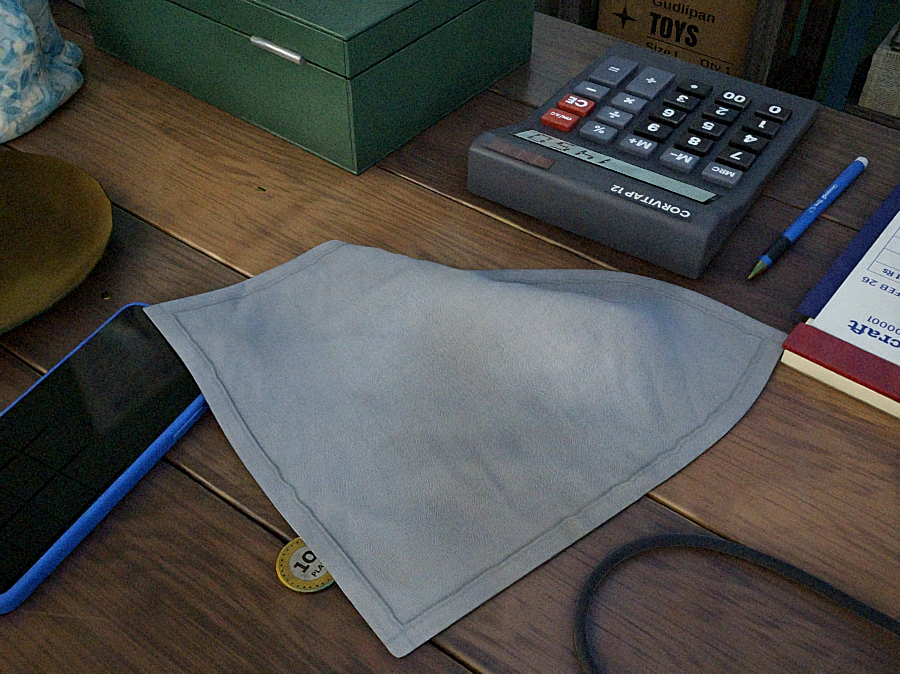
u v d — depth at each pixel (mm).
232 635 380
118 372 466
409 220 564
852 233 555
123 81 673
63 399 454
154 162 605
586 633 376
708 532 414
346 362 481
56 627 382
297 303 511
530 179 547
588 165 546
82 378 463
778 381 474
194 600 391
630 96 622
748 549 401
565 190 537
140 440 436
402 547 406
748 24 1812
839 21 2550
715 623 384
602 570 394
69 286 510
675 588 395
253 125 634
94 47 706
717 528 415
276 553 406
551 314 474
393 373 476
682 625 383
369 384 471
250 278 526
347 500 423
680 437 447
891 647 376
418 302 498
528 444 445
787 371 479
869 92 1697
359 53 545
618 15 1965
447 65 616
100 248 522
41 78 618
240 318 498
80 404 451
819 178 592
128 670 370
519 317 479
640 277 525
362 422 454
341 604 389
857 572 399
